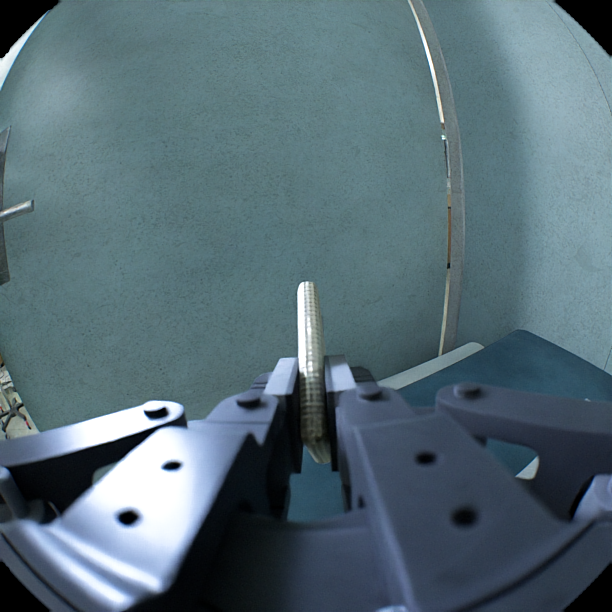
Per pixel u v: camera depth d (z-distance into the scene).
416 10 0.381
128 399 0.400
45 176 0.239
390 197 0.531
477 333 0.632
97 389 0.368
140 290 0.371
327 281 0.518
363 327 0.592
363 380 0.077
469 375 0.363
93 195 0.294
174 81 0.288
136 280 0.364
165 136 0.318
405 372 0.500
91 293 0.333
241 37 0.298
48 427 0.323
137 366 0.396
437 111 0.526
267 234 0.440
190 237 0.386
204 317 0.431
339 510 0.205
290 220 0.451
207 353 0.449
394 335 0.647
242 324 0.465
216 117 0.343
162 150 0.324
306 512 0.206
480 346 0.540
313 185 0.450
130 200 0.326
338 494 0.222
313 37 0.347
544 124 0.298
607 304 0.279
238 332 0.465
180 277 0.396
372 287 0.572
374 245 0.545
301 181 0.439
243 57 0.318
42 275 0.281
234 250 0.423
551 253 0.394
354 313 0.569
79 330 0.334
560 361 0.338
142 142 0.305
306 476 0.246
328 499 0.218
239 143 0.373
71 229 0.291
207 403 0.474
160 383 0.422
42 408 0.314
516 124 0.362
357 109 0.439
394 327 0.639
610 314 0.274
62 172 0.254
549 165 0.333
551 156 0.319
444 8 0.307
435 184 0.581
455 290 0.671
